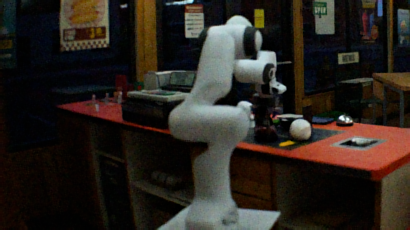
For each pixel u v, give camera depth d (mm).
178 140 2066
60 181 3031
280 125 2157
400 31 7626
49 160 2955
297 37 5307
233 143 1356
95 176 2736
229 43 1454
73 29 3170
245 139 1951
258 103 2058
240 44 1525
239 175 1869
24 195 2735
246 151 1811
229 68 1431
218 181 1367
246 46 1525
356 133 2032
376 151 1710
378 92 3987
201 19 4239
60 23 3066
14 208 268
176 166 2738
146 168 2555
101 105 2923
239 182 1874
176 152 2737
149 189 2365
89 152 2707
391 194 1576
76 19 3184
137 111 2301
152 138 2588
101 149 2730
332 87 6014
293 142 1860
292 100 5297
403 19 7706
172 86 2434
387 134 1992
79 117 2707
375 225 1531
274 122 2215
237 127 1331
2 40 2626
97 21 3347
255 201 1832
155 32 3748
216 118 1335
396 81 3503
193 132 1350
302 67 5409
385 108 3794
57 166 3014
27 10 2752
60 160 3039
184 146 2787
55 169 2998
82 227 3026
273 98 2041
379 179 1496
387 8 7147
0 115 262
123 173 2540
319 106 5722
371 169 1489
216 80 1390
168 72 2532
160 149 2637
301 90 5415
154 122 2217
